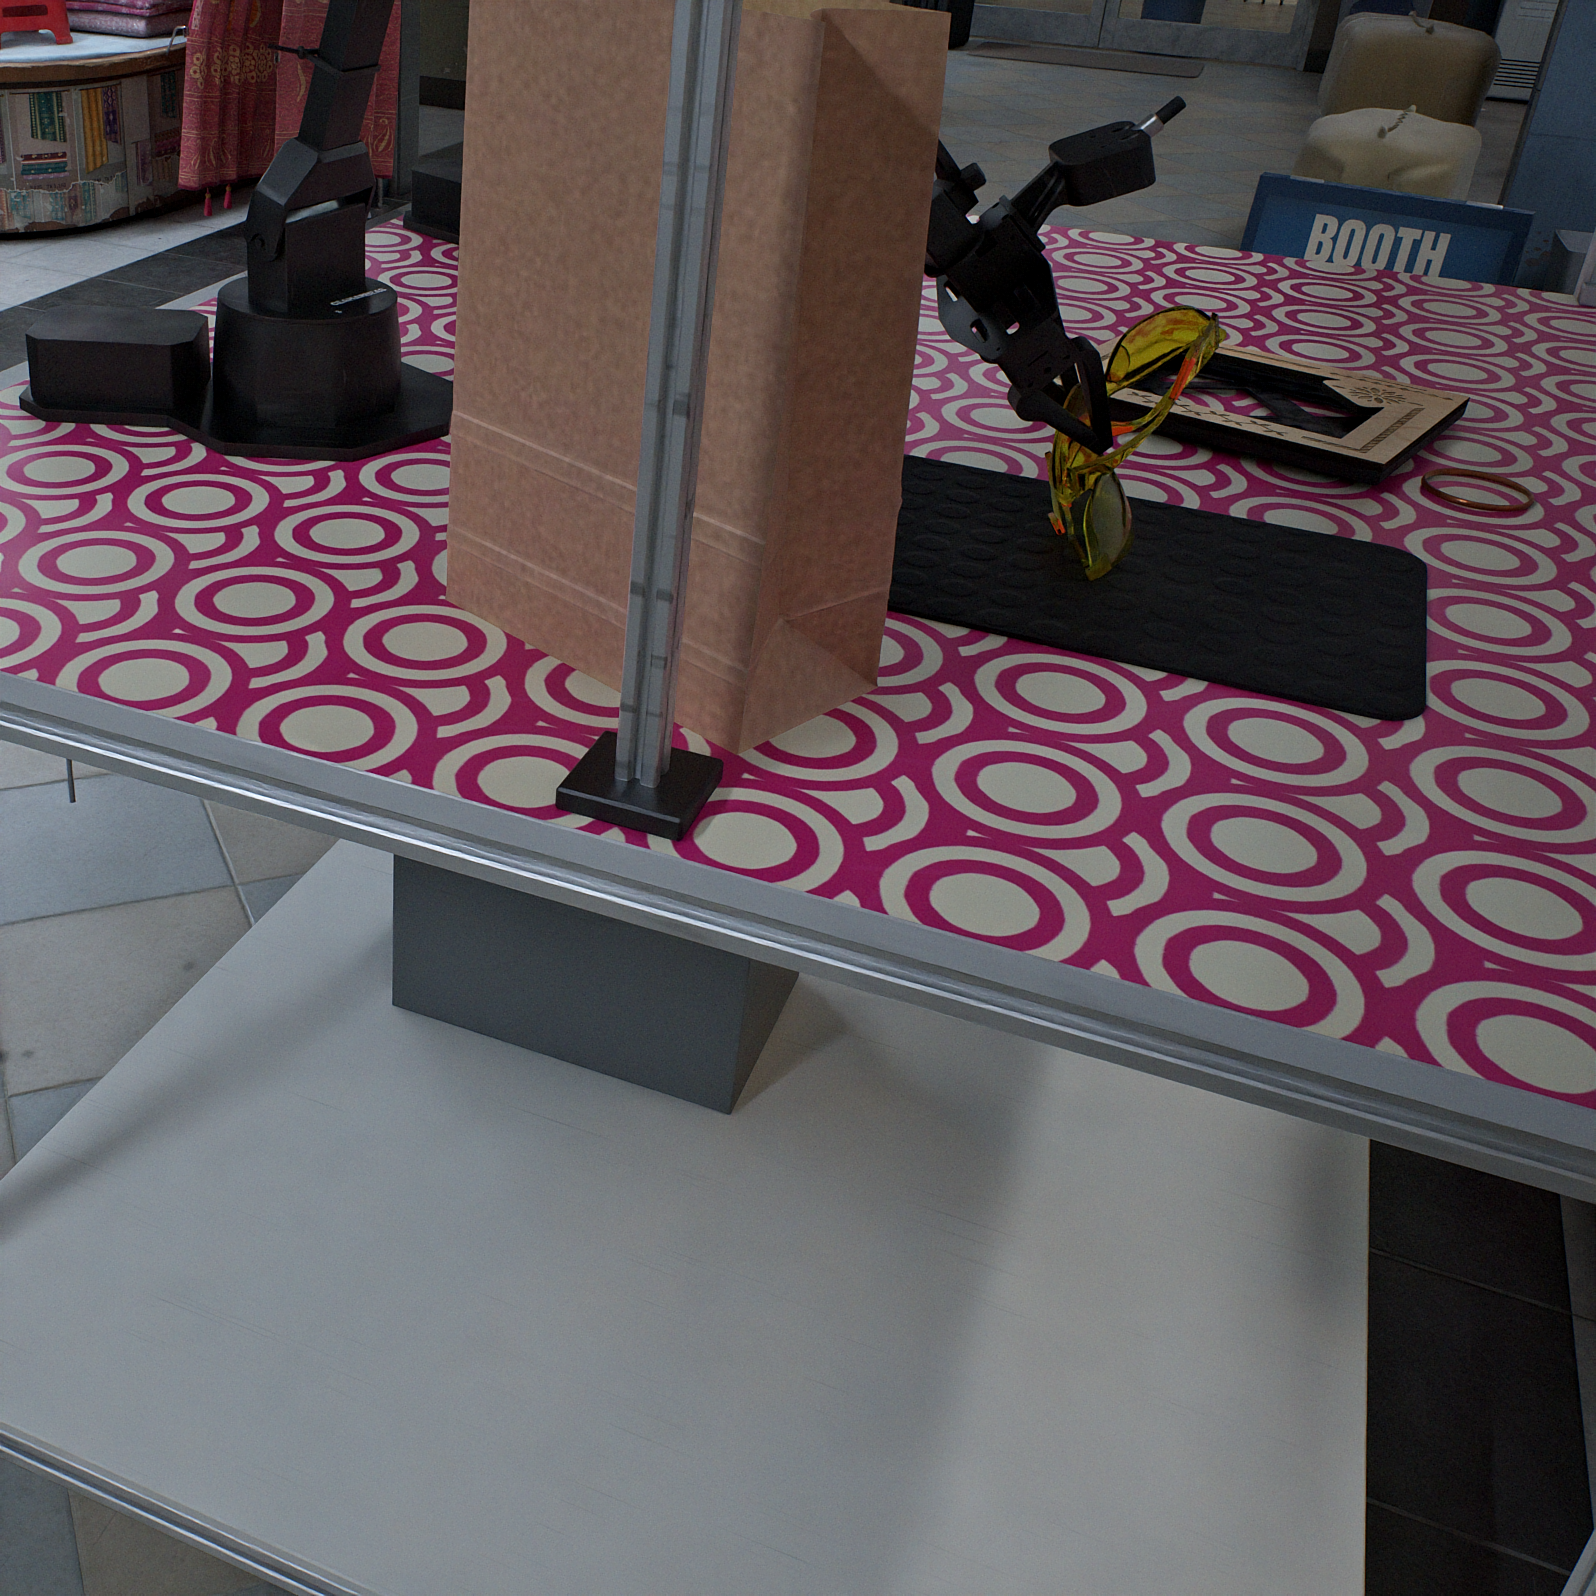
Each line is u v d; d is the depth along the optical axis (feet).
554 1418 4.000
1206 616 3.215
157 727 2.774
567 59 2.575
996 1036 5.269
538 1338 4.199
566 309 2.727
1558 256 14.277
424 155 19.764
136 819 7.477
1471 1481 4.819
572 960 4.909
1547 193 14.702
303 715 2.776
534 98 2.648
